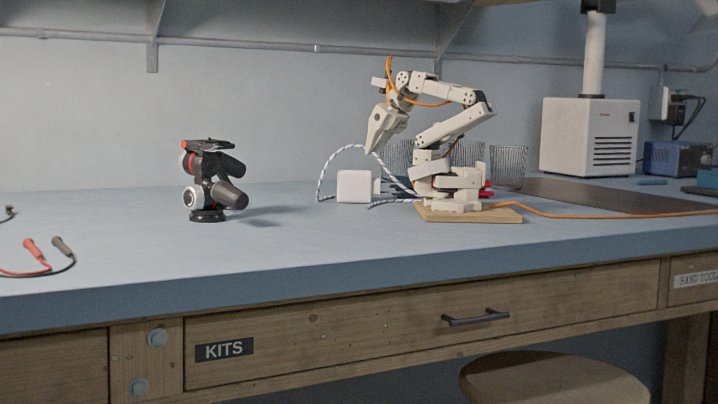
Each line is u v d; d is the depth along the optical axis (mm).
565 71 2299
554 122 2172
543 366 1496
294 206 1497
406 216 1419
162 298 926
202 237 1173
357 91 1957
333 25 1899
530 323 1304
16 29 1542
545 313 1319
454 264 1142
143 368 979
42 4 1568
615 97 2418
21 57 1561
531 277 1292
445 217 1363
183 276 938
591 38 2145
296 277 1013
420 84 1410
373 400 2109
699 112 2628
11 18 1543
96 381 951
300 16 1852
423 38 2035
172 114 1730
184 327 1002
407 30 2007
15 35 1547
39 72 1582
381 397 2121
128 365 969
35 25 1566
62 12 1588
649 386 2689
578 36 2307
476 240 1213
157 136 1719
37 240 1117
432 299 1194
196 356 1012
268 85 1835
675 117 2423
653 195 1809
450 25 2006
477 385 1390
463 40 2100
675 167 2184
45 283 886
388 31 1979
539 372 1463
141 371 978
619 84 2420
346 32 1919
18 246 1074
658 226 1392
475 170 1422
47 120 1601
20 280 896
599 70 2152
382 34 1971
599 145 2105
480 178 1420
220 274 959
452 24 1999
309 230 1255
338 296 1109
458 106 2121
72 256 1001
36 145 1597
